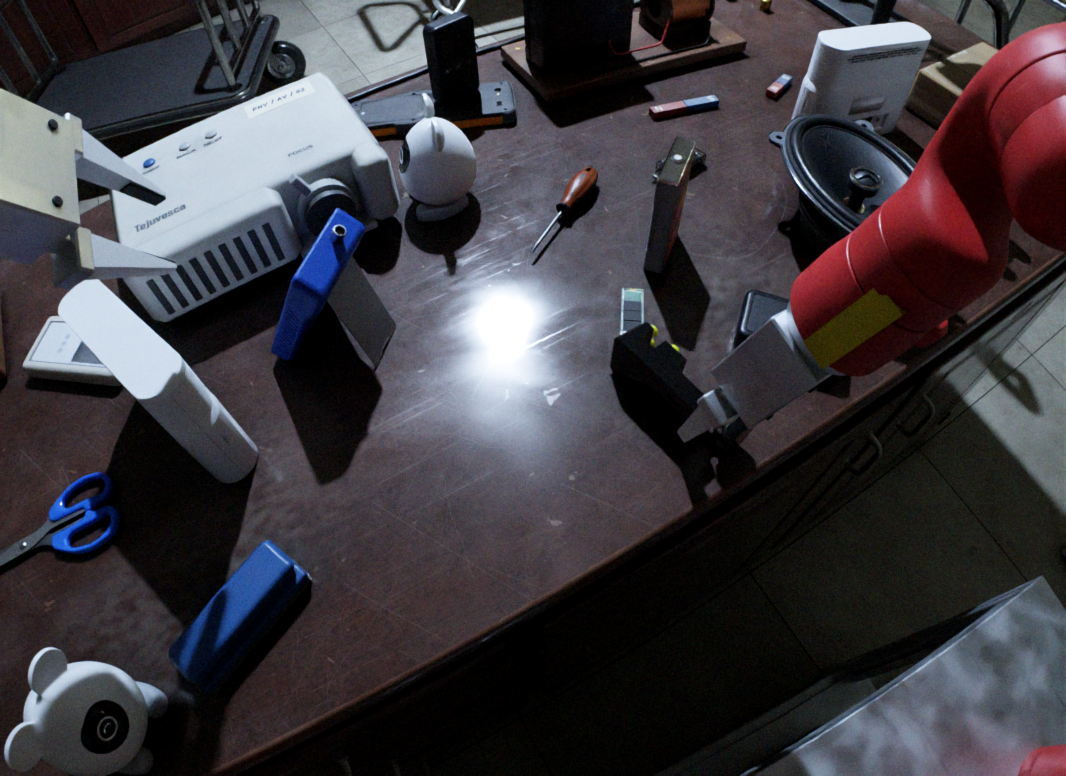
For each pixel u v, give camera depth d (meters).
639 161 0.728
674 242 0.658
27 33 2.401
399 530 0.512
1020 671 0.590
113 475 0.548
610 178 0.714
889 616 1.292
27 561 0.506
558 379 0.577
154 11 2.681
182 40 2.224
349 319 0.547
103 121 1.958
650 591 0.754
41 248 0.289
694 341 0.592
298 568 0.479
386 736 0.643
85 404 0.591
